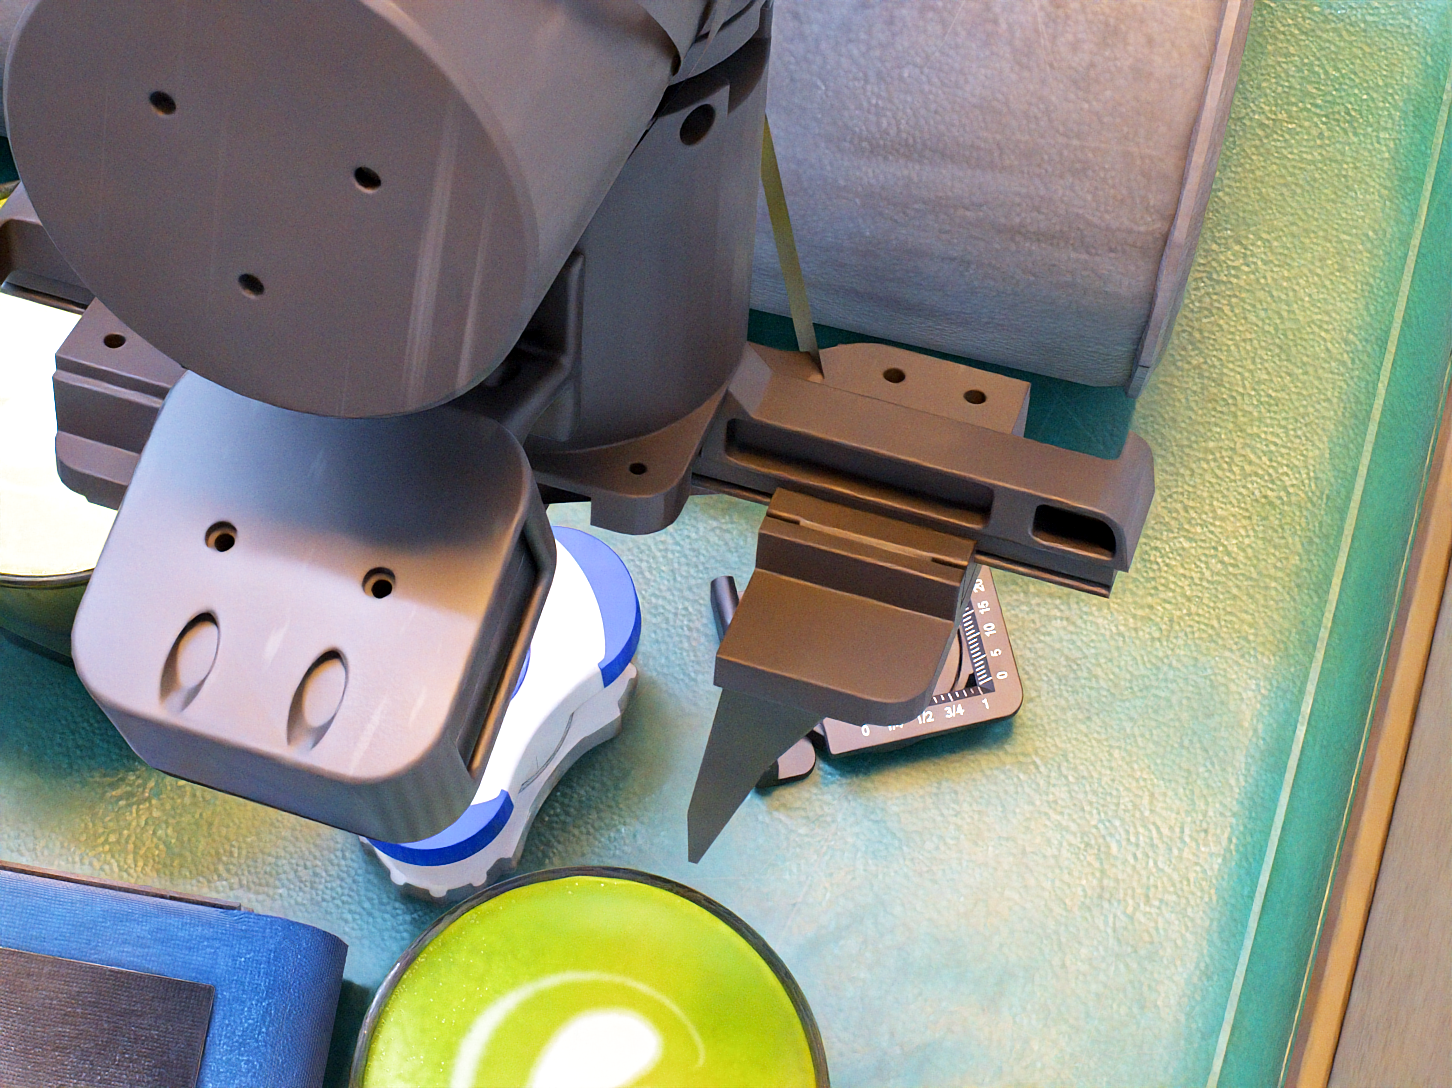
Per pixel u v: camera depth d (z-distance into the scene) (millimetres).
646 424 444
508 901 590
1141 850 684
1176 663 701
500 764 643
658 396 442
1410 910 1130
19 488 623
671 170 417
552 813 688
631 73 355
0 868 653
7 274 486
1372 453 725
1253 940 679
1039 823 687
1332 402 726
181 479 390
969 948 676
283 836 685
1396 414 731
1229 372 729
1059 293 636
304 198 343
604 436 442
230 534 389
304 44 330
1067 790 690
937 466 450
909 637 453
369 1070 578
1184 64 607
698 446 445
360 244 345
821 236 640
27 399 630
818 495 461
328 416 362
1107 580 453
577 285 419
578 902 591
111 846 684
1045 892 681
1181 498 717
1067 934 677
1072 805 688
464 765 386
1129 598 707
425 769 375
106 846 684
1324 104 757
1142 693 698
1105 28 608
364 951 675
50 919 644
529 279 340
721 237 433
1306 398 726
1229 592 708
